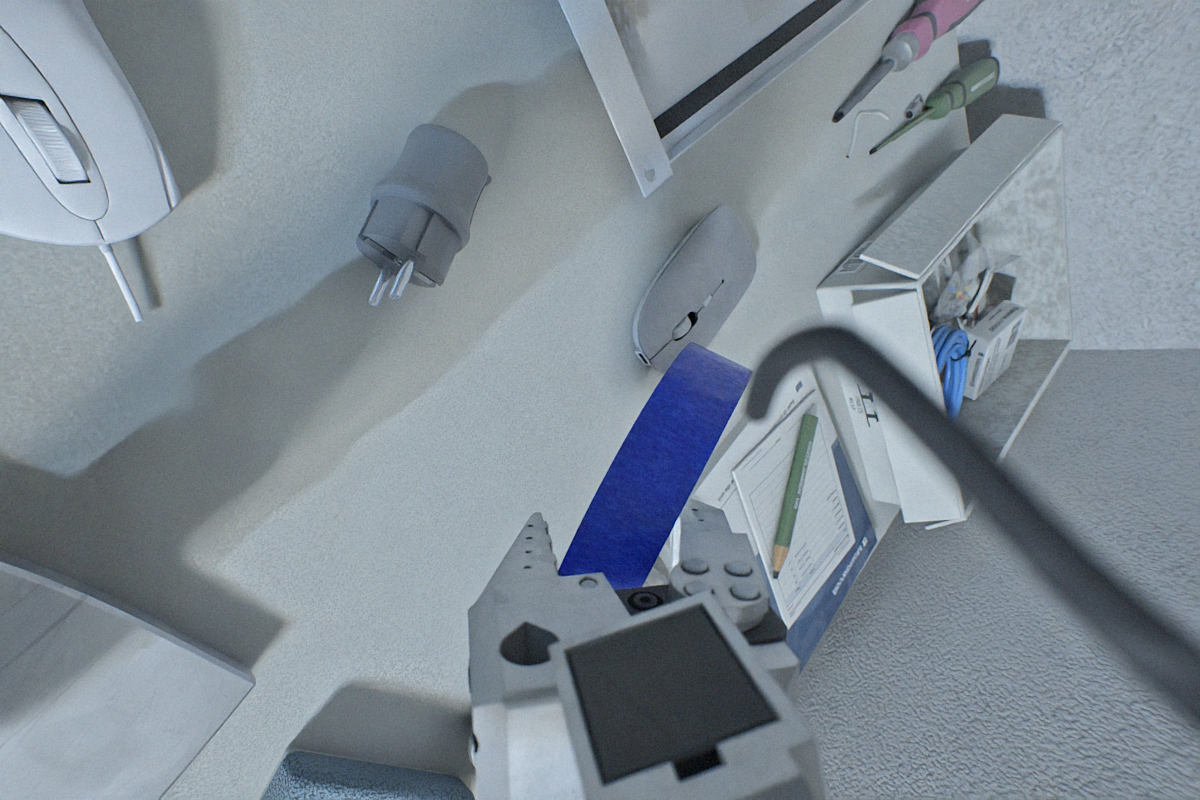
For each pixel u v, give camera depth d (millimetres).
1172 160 597
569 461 349
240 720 257
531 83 310
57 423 212
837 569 524
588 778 84
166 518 234
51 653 208
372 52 262
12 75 180
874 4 488
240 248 240
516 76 305
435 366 294
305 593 268
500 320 312
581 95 329
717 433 188
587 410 353
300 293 255
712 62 384
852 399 516
